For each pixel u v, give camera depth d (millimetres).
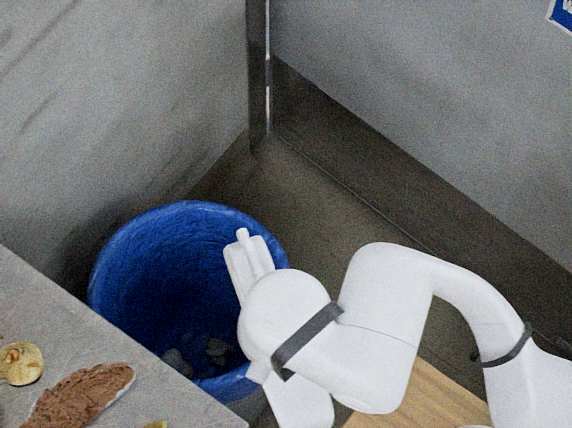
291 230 2948
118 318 2572
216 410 1856
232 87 2727
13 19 1900
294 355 1162
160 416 1852
